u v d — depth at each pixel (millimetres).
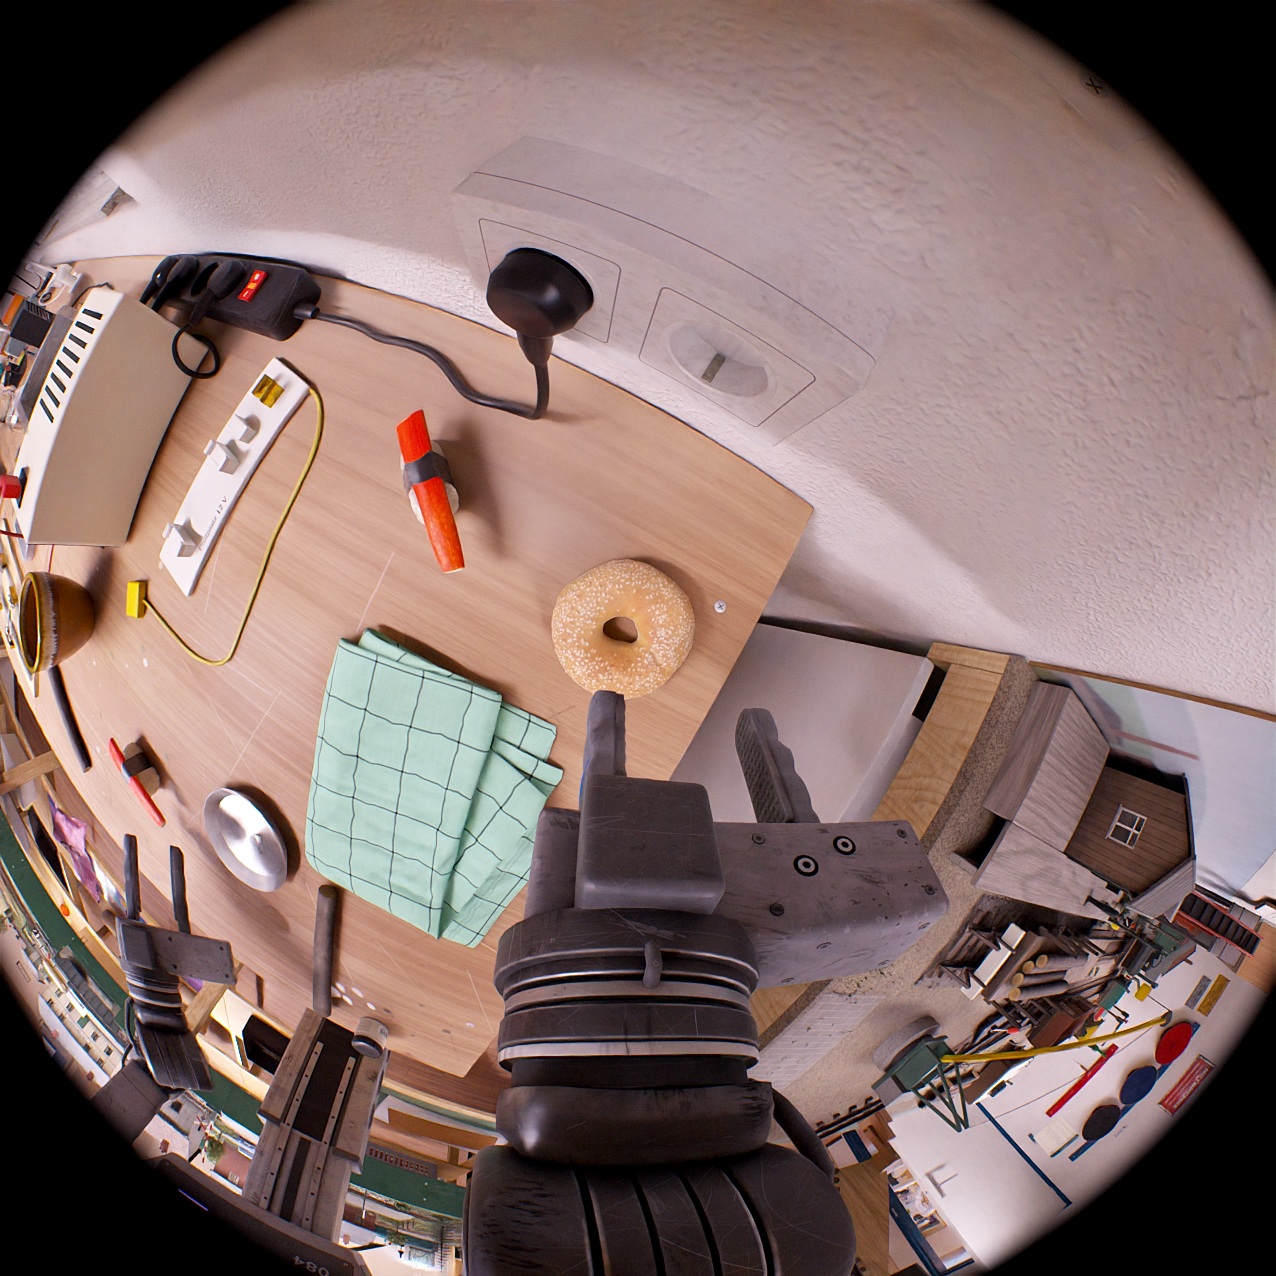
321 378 256
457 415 277
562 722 306
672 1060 65
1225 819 142
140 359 144
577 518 295
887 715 450
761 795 181
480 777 289
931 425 163
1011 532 189
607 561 300
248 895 279
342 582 276
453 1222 343
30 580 120
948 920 326
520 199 96
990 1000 291
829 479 271
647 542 303
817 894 114
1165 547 98
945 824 308
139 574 237
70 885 528
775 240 108
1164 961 294
